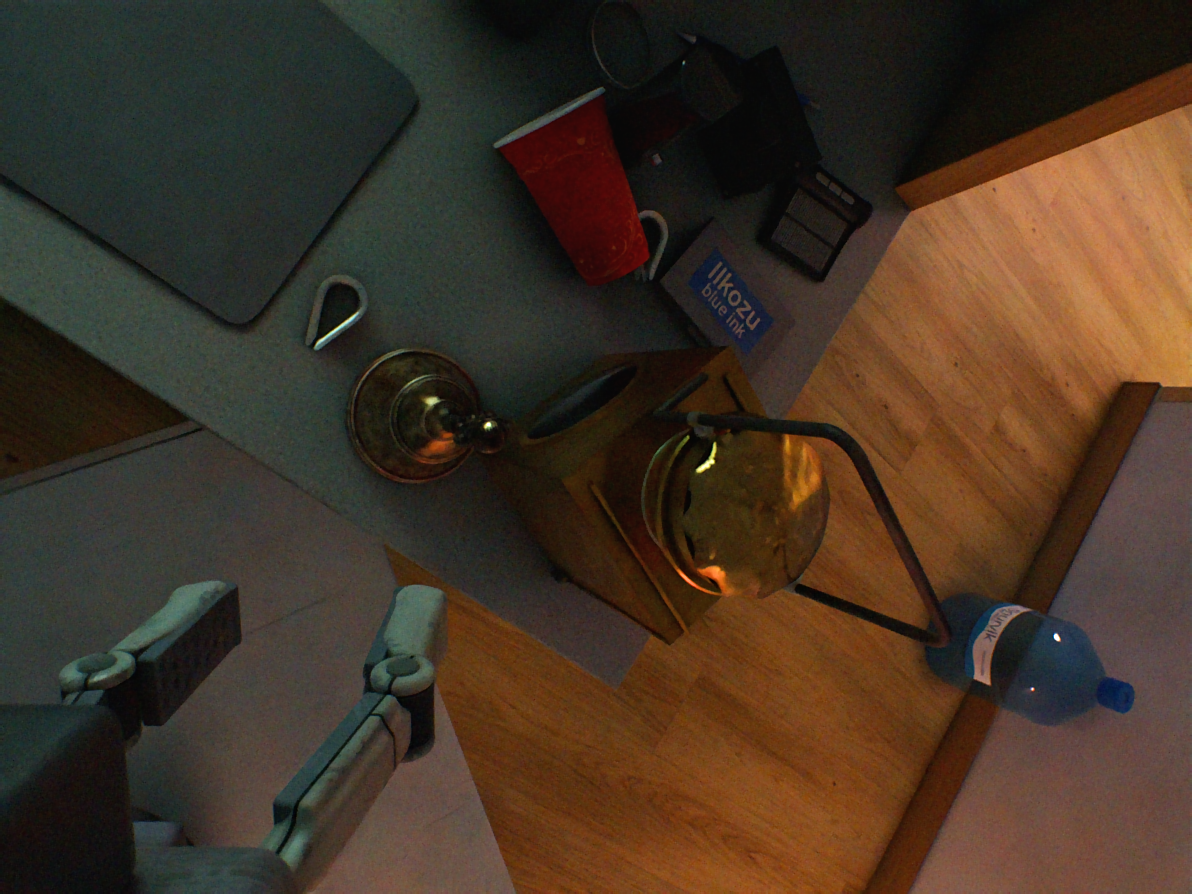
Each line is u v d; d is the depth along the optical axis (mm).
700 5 562
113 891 77
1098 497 1901
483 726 1314
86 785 72
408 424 418
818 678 1644
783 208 594
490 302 509
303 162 448
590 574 457
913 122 663
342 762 116
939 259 1711
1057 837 1540
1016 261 1824
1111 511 1866
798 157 497
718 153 560
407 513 495
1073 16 606
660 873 1501
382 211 474
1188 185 2111
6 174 388
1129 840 1449
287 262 449
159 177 417
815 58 612
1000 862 1591
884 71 644
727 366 405
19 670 480
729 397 407
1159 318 2098
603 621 565
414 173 481
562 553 487
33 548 478
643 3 542
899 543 274
